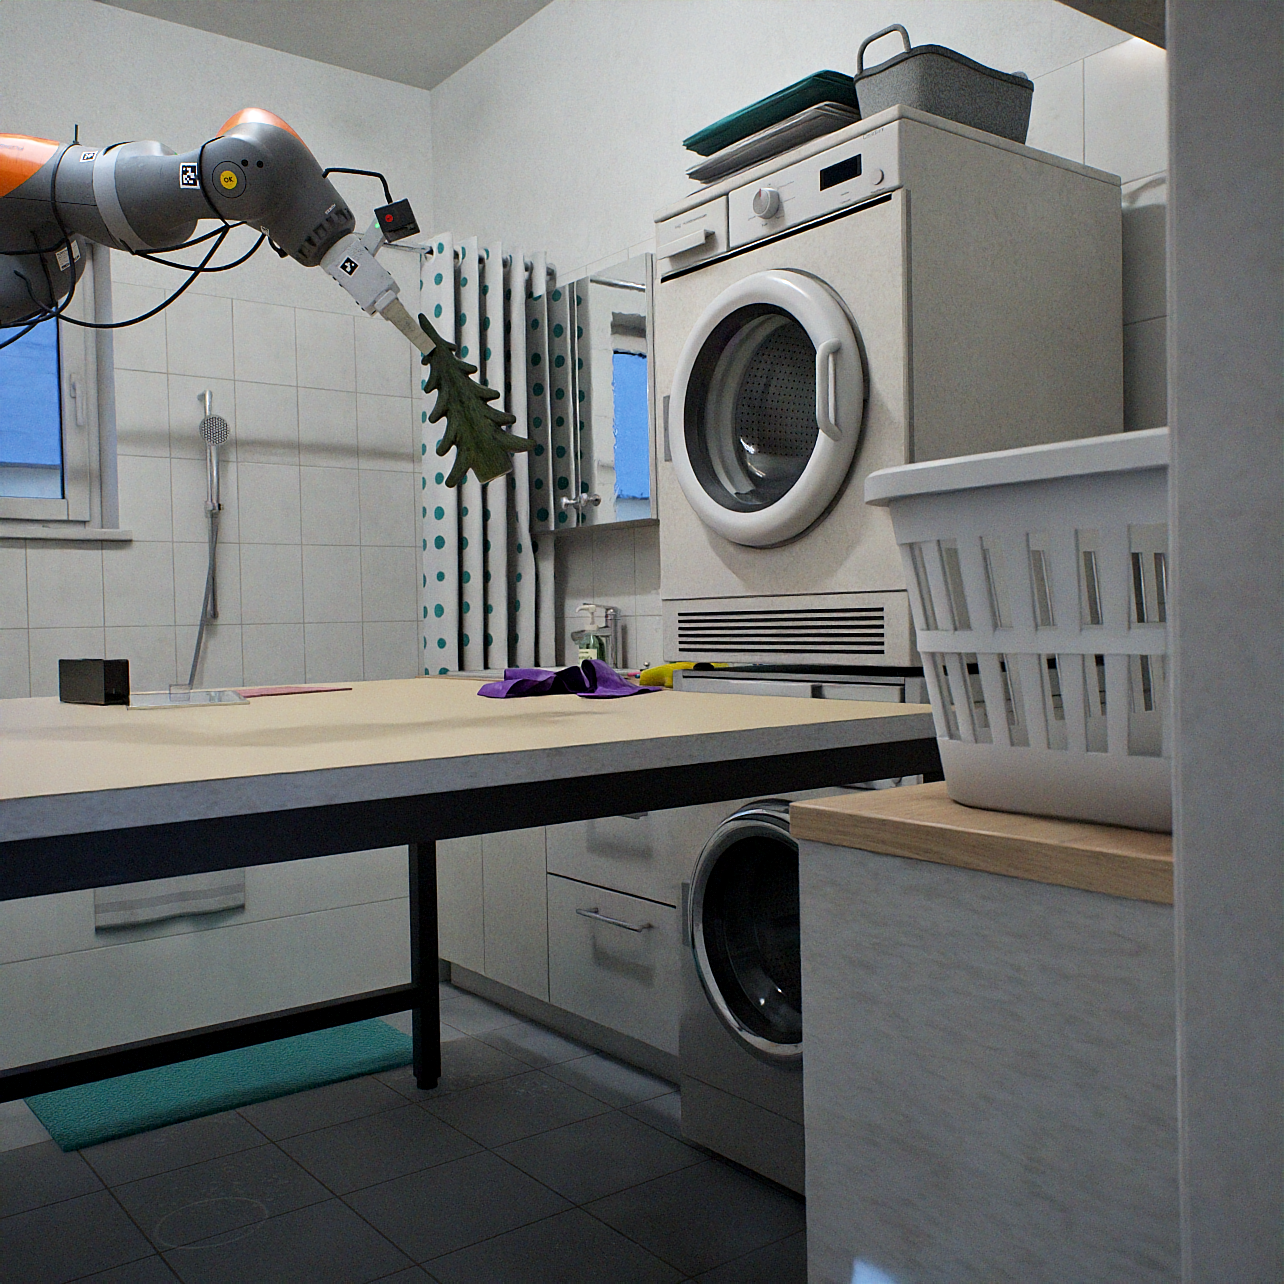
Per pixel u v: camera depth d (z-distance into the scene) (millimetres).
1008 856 753
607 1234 2064
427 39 3949
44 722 1669
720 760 1326
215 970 3151
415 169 4295
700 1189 2218
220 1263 2003
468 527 3532
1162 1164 684
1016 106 2103
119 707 1954
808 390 2491
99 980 2988
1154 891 679
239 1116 2596
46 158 1681
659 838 2643
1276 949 497
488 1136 2464
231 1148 2439
